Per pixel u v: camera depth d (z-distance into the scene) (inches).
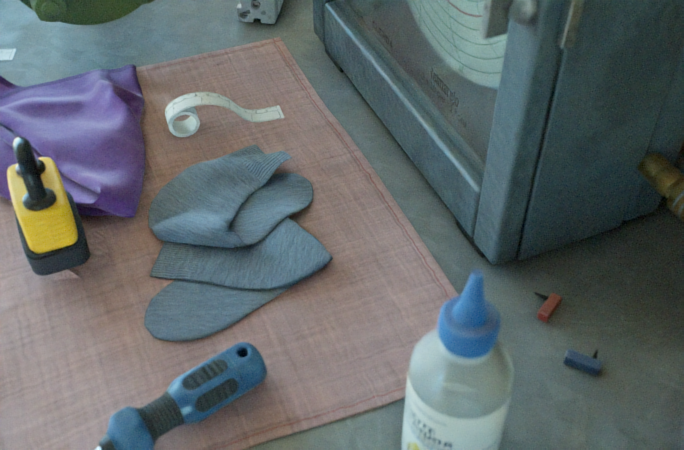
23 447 19.41
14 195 21.70
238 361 19.66
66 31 32.44
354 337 21.61
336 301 22.49
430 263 23.51
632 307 22.42
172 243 23.97
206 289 22.69
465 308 15.23
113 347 21.43
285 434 19.59
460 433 16.57
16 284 23.00
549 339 21.65
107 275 23.21
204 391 19.14
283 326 21.89
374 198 25.47
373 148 27.29
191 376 19.35
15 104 27.93
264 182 25.62
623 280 23.11
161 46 31.70
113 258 23.66
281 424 19.78
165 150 27.14
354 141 27.56
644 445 19.47
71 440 19.53
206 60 30.89
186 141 27.47
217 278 22.86
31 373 20.88
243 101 29.06
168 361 21.10
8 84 29.67
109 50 31.49
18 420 19.93
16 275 23.24
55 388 20.56
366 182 25.99
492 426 16.71
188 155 26.95
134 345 21.47
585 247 24.02
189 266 23.22
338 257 23.67
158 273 23.14
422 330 21.79
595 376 20.83
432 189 25.83
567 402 20.29
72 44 31.78
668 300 22.59
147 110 28.69
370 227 24.56
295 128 27.96
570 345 21.51
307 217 24.85
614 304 22.49
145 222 24.73
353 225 24.61
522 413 20.06
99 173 25.06
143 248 23.96
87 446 19.41
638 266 23.48
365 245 24.01
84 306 22.42
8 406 20.21
